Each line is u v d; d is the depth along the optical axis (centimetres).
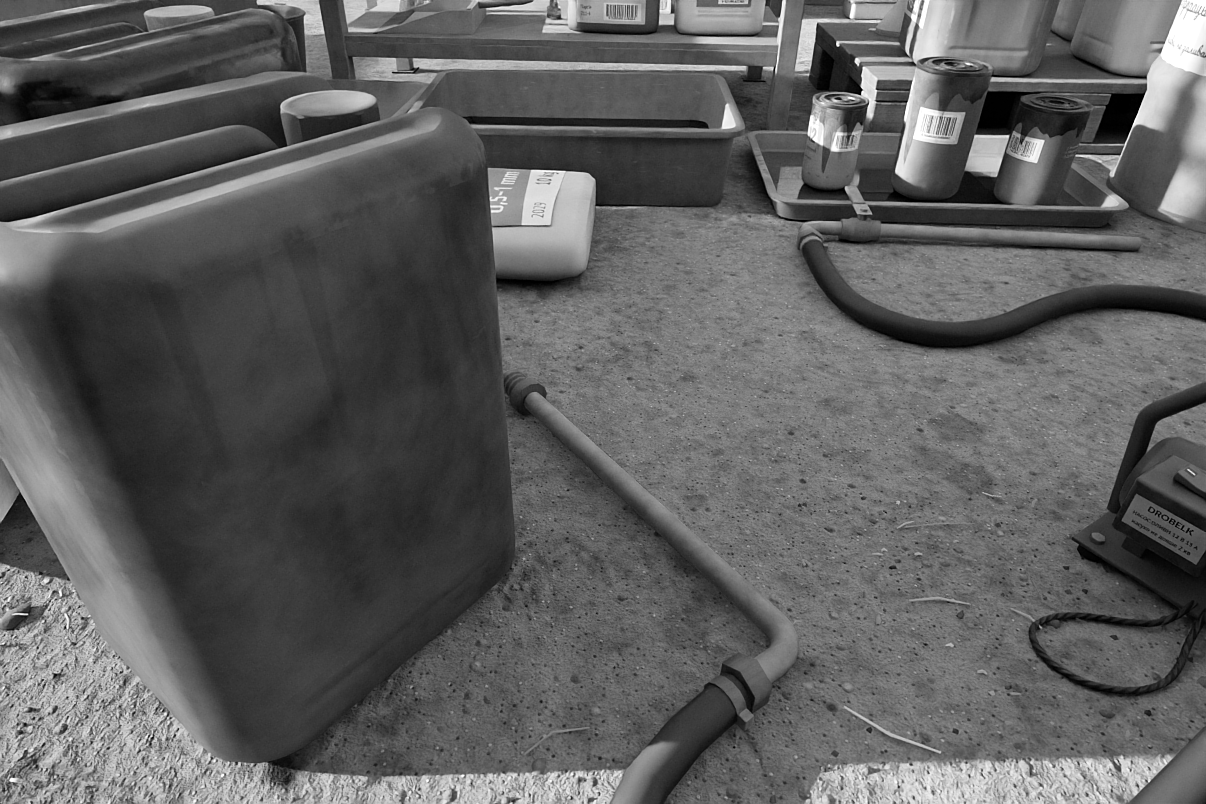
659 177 135.3
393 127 46.6
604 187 136.8
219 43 68.1
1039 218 131.8
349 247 41.4
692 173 134.7
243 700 49.1
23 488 49.7
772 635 61.3
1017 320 101.4
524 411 87.4
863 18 286.8
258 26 72.3
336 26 165.4
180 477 39.0
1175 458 64.6
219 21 72.5
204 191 38.1
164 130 49.1
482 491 59.5
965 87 127.2
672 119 164.1
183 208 36.1
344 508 48.4
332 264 40.9
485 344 53.4
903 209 131.7
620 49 165.3
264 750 52.3
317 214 39.4
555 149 132.5
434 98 148.4
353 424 46.4
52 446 37.6
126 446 37.0
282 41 74.0
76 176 40.2
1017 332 102.2
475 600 64.6
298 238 38.8
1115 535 71.6
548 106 163.3
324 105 50.4
